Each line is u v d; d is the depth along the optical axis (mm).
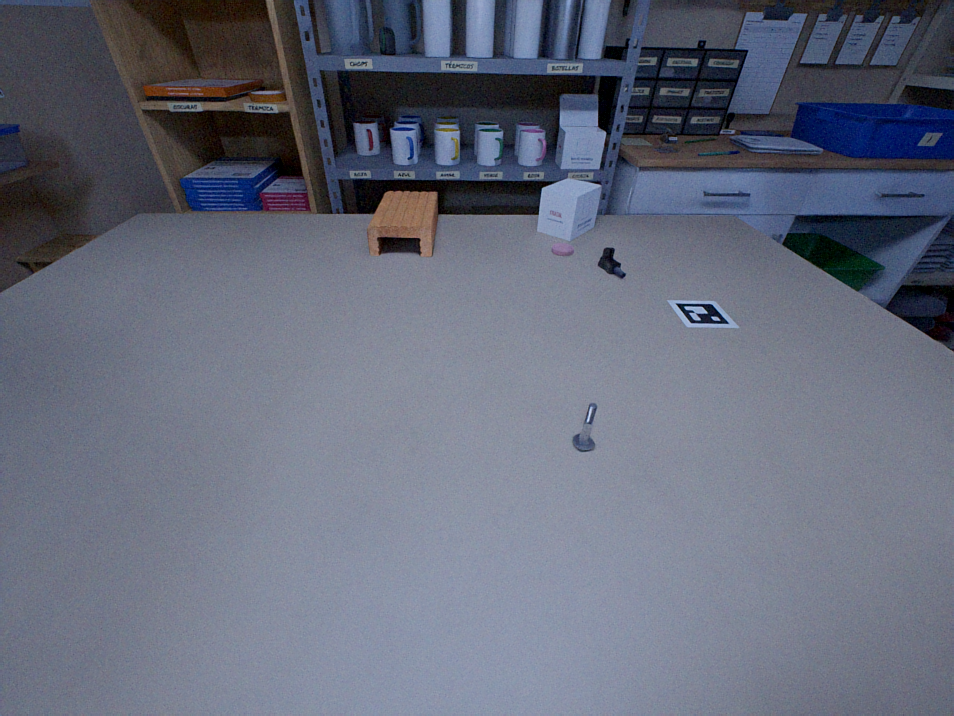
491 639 332
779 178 1238
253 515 414
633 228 1072
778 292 809
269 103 1158
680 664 322
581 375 597
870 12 1406
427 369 601
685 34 1440
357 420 519
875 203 1299
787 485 454
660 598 359
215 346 635
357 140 1376
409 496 434
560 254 922
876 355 650
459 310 733
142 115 1152
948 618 351
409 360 617
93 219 1723
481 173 1290
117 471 452
